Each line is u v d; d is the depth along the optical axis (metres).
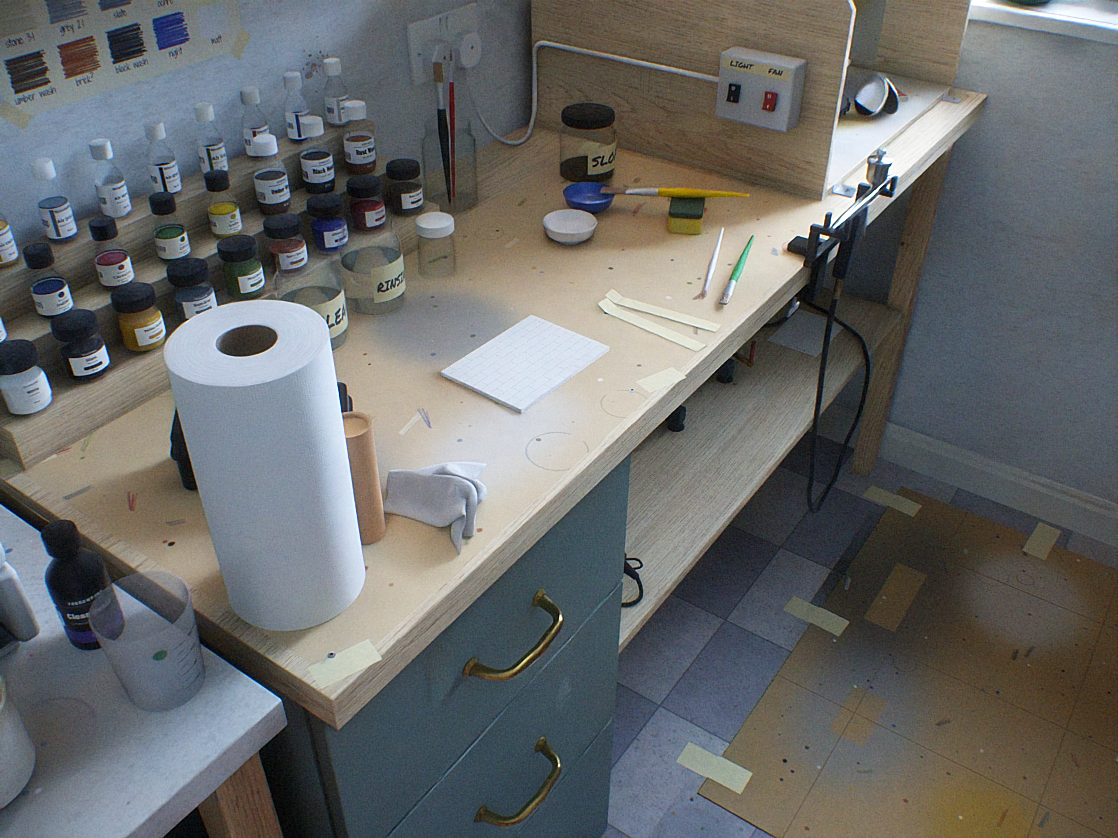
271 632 0.779
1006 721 1.765
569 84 1.578
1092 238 1.870
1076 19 1.697
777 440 1.706
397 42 1.380
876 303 2.118
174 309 1.077
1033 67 1.786
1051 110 1.803
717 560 2.097
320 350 0.677
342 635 0.777
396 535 0.868
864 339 1.968
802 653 1.892
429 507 0.892
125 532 0.868
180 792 0.669
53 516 0.891
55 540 0.706
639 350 1.106
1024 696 1.809
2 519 0.881
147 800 0.660
